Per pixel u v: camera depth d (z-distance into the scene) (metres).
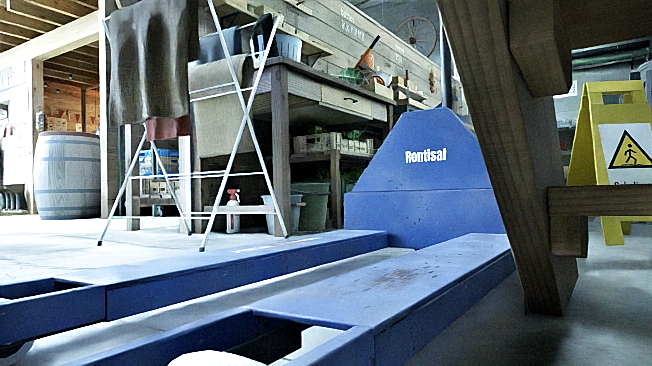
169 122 1.952
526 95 0.442
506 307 0.732
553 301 0.649
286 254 0.891
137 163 2.787
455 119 1.194
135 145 2.779
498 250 0.808
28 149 6.817
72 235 2.508
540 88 0.441
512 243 0.575
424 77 5.567
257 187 2.871
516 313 0.695
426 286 0.512
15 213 6.581
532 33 0.355
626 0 0.392
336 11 3.795
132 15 1.788
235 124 1.944
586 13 0.419
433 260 0.707
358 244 1.143
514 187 0.494
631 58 7.265
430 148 1.231
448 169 1.203
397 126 1.287
